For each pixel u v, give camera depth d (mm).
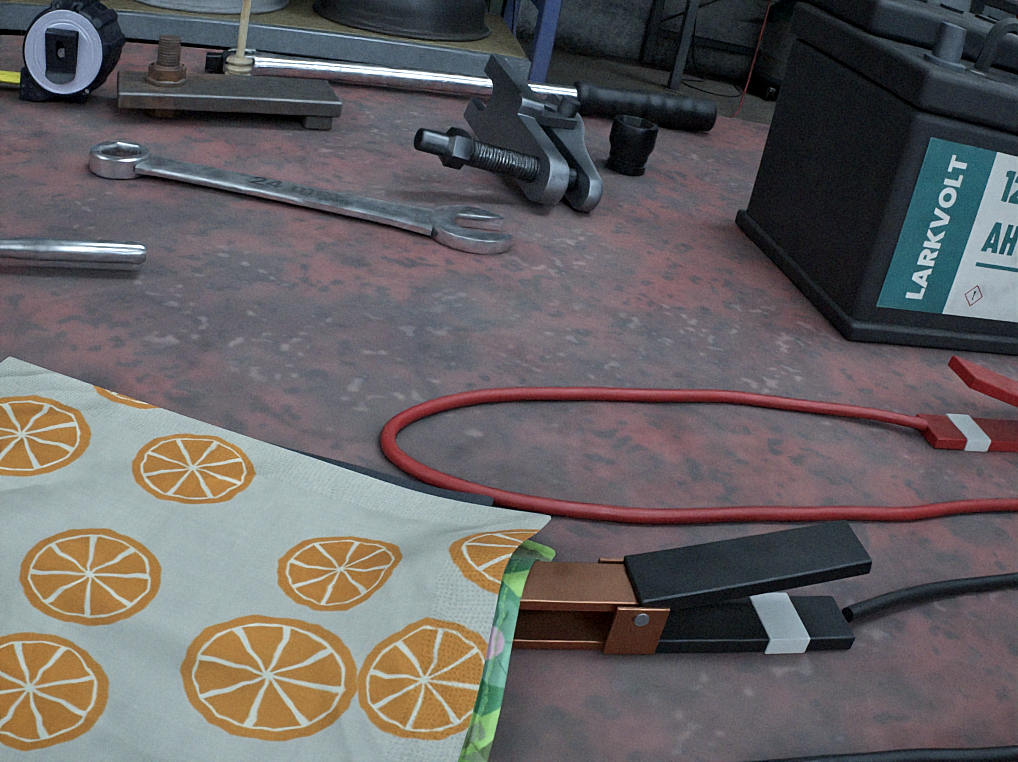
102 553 341
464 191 714
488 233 633
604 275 633
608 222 714
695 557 360
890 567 424
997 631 396
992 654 383
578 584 349
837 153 640
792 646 366
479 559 340
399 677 312
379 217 631
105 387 433
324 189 648
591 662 348
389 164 734
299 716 299
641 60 5651
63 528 347
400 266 591
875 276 605
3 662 289
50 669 292
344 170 708
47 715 277
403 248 613
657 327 584
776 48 5373
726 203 802
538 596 340
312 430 436
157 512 366
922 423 526
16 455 376
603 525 417
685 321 598
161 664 305
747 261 701
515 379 505
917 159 572
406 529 378
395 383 481
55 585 323
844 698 350
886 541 441
